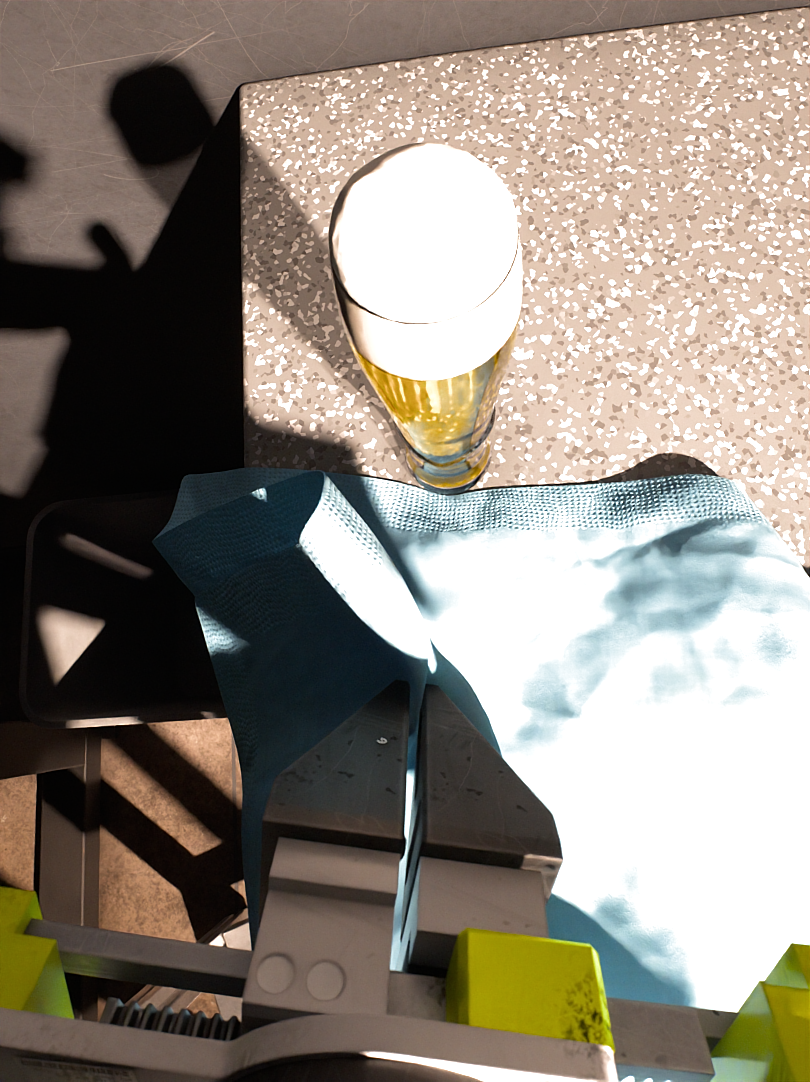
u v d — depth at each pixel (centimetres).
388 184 13.6
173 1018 12.9
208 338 56.3
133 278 47.8
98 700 94.5
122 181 39.0
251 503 22.9
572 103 31.0
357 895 12.3
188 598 121.1
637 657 22.9
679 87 30.6
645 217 29.4
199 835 112.7
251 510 23.0
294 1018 10.1
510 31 31.7
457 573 24.9
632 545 25.0
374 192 13.5
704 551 23.8
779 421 26.9
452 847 12.8
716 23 31.2
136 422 71.2
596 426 27.6
